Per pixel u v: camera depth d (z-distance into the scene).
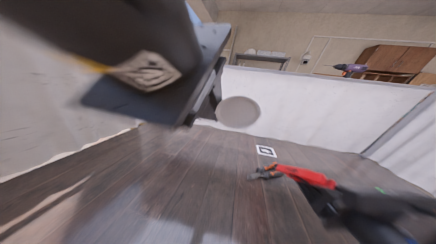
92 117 0.533
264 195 0.403
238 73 0.712
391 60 1.766
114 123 0.625
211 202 0.358
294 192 0.430
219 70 0.088
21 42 0.312
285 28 2.071
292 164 0.590
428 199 0.166
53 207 0.297
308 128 0.771
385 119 0.673
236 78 0.726
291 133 0.830
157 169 0.454
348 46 1.985
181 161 0.513
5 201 0.297
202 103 0.079
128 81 0.056
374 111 0.659
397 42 1.839
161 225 0.289
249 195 0.396
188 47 0.055
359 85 0.627
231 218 0.323
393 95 0.610
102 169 0.423
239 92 0.764
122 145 0.568
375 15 1.772
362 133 0.723
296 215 0.352
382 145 0.702
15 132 0.345
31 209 0.288
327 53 2.086
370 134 0.727
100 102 0.070
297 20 1.992
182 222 0.300
